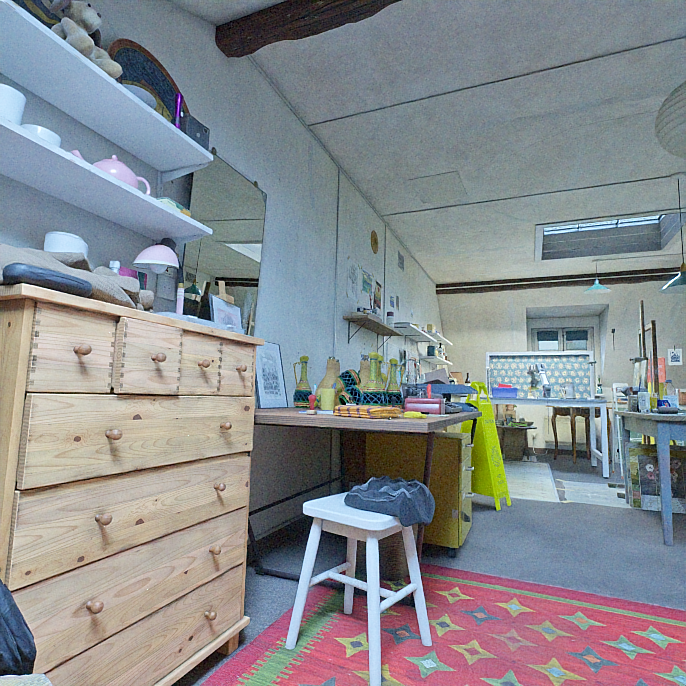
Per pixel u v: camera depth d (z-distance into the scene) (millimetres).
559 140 2909
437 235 4660
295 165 2683
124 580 1024
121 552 1019
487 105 2583
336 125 2813
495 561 2267
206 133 1582
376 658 1251
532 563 2253
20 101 1014
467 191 3657
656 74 2304
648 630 1609
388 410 1512
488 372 6128
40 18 1247
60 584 886
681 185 3459
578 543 2594
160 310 1677
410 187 3614
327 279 3078
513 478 4700
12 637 706
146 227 1515
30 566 830
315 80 2416
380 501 1403
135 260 1431
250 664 1343
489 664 1376
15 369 826
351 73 2357
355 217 3605
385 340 4290
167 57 1735
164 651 1134
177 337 1161
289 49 2204
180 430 1179
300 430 2675
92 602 942
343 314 3331
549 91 2452
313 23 1874
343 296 3338
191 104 1855
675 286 3315
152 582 1099
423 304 5871
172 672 1155
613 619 1684
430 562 2229
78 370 929
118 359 1005
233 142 2117
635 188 3527
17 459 820
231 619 1386
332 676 1296
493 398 5364
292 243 2629
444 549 2427
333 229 3190
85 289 920
